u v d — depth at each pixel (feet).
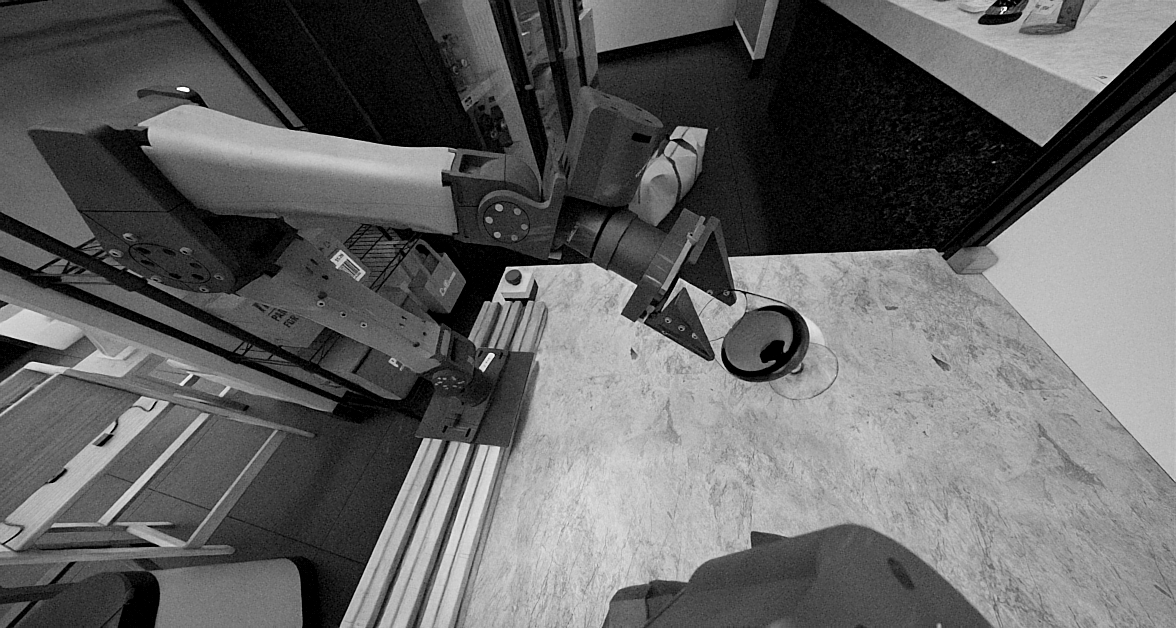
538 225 0.755
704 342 0.853
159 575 2.519
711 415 1.552
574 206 0.824
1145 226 1.176
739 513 1.285
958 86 2.650
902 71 3.607
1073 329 1.369
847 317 1.742
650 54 14.512
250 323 2.630
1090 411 1.271
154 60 2.622
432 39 2.776
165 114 0.563
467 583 1.272
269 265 0.776
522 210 0.714
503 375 1.768
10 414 2.597
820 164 5.294
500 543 1.384
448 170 0.662
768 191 6.303
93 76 2.350
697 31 13.592
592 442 1.583
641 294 0.798
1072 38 2.213
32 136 0.468
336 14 2.666
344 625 1.201
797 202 5.917
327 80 3.155
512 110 4.870
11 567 4.317
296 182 0.622
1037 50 2.203
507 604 1.247
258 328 2.708
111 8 2.406
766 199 6.155
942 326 1.607
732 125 8.420
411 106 3.215
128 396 3.177
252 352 3.384
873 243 3.875
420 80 2.985
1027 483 1.173
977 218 1.675
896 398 1.439
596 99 0.633
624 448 1.534
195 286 0.731
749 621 0.204
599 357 1.895
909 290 1.772
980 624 0.228
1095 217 1.308
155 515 4.389
